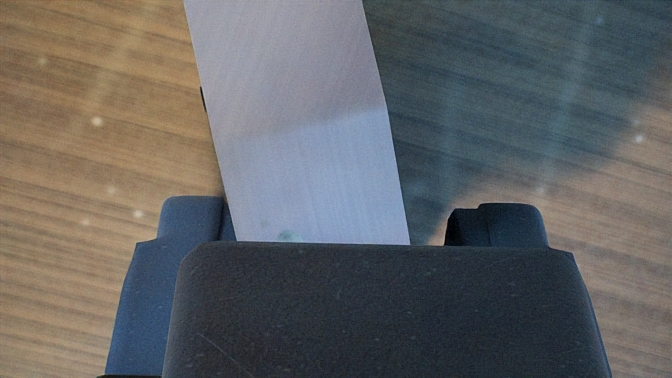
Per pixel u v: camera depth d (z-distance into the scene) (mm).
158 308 168
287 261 122
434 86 209
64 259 214
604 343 232
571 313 117
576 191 220
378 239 171
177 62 203
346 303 117
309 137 164
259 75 164
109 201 211
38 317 217
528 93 212
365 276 121
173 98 205
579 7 207
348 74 164
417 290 119
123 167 209
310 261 122
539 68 210
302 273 121
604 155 218
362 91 164
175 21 200
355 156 166
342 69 164
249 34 165
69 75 201
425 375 110
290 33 165
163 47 201
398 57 207
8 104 202
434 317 116
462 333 114
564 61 210
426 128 212
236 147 163
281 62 164
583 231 223
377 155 166
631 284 228
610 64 211
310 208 168
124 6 198
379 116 164
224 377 109
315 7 165
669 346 234
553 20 207
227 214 188
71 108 204
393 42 205
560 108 213
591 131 216
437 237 220
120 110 205
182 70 203
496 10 205
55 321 218
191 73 204
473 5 205
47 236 212
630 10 208
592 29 208
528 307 118
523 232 185
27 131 204
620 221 223
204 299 117
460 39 207
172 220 186
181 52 202
